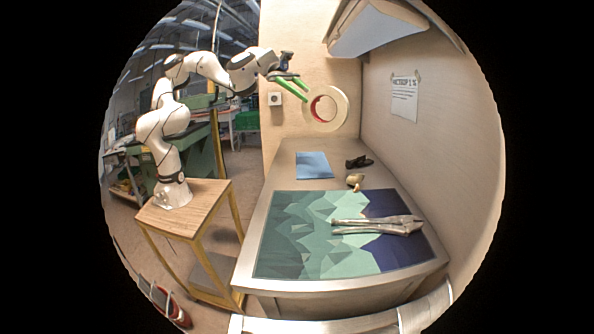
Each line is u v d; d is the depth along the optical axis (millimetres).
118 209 1446
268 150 1175
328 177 645
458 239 260
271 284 280
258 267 314
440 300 211
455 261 243
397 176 631
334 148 930
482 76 121
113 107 3518
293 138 1094
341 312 375
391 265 301
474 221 214
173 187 604
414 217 405
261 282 283
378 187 581
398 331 215
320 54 935
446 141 342
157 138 521
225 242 1417
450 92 292
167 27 3208
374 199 519
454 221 293
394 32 294
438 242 326
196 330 529
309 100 530
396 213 452
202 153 1636
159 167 561
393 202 499
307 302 339
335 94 492
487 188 183
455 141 305
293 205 504
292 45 915
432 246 321
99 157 1559
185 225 540
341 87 1013
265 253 349
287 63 568
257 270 307
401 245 346
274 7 796
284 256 343
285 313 376
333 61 950
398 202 497
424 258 295
